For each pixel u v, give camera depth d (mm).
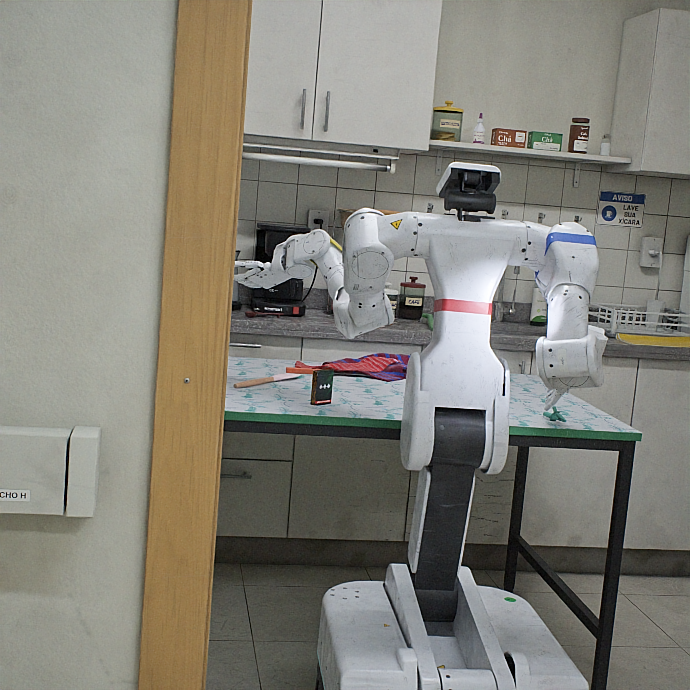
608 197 4265
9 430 1115
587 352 2217
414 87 3751
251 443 3676
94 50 1092
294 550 3827
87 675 1188
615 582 2860
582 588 3847
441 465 2397
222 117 1110
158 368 1139
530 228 2399
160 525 1164
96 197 1114
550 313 2294
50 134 1098
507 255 2382
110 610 1181
